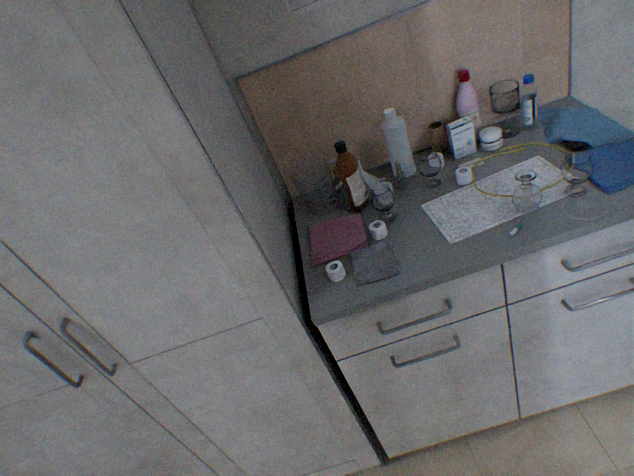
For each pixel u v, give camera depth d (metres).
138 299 0.984
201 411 1.264
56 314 0.975
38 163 0.770
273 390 1.249
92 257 0.901
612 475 1.399
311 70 1.264
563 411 1.583
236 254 0.941
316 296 1.126
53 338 1.017
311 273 1.197
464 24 1.244
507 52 1.308
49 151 0.760
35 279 0.912
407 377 1.297
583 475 1.424
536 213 1.086
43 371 1.081
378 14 1.212
